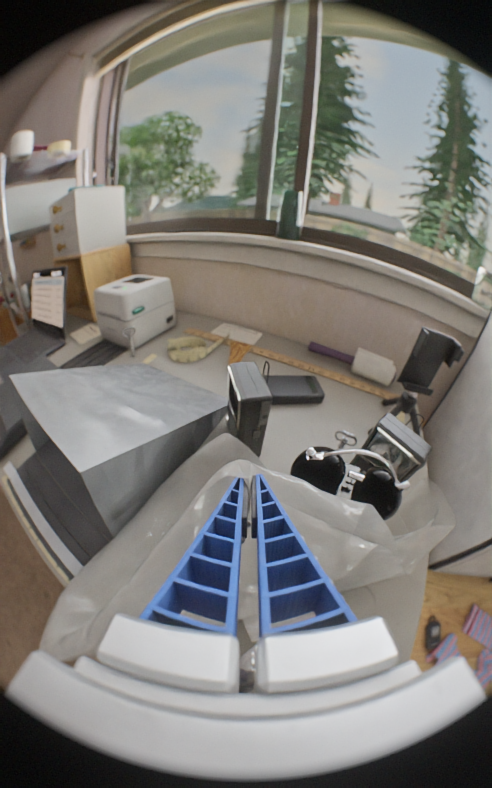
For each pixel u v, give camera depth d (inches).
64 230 19.01
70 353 19.72
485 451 9.27
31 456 10.18
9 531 22.42
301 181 17.52
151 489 9.27
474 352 13.27
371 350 21.51
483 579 7.09
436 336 10.48
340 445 11.24
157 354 20.33
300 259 19.33
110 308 18.64
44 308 20.97
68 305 28.89
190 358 19.49
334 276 18.82
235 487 3.59
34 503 8.00
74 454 5.78
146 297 19.42
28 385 8.15
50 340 20.86
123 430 8.21
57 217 18.23
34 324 23.18
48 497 8.61
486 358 11.40
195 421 11.40
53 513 8.04
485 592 6.14
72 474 10.10
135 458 7.65
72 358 18.76
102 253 22.32
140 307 18.80
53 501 8.54
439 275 17.17
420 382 12.59
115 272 25.50
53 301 19.75
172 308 23.29
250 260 21.53
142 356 19.93
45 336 21.66
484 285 11.89
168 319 22.95
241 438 11.12
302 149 15.11
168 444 9.61
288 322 24.29
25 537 23.19
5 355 17.97
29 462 9.82
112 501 6.87
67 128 15.65
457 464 11.95
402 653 3.82
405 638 4.41
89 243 20.37
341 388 18.42
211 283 25.66
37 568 19.95
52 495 8.78
